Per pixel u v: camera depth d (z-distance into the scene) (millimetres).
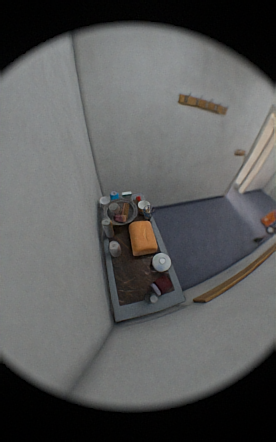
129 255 676
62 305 167
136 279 586
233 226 1778
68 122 368
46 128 204
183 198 2011
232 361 67
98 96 659
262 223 1778
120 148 1089
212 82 607
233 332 127
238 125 983
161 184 1625
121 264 641
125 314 472
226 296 348
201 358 103
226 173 1705
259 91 574
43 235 177
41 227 175
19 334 63
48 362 72
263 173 1937
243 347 79
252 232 1666
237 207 2091
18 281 96
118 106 761
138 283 572
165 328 296
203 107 813
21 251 116
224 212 1999
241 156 1426
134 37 326
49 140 223
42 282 140
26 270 115
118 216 724
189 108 836
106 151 1079
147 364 130
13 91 81
